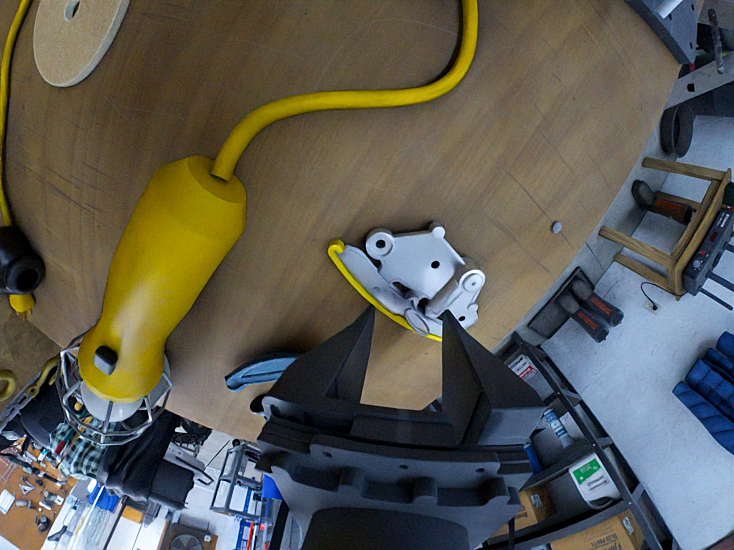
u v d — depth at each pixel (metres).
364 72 0.084
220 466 2.680
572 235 0.129
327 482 0.050
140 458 0.964
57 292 0.120
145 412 1.154
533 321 1.381
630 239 0.895
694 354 0.574
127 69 0.063
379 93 0.076
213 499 1.436
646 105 0.081
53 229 0.094
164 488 0.959
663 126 0.722
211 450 2.314
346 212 0.115
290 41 0.073
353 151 0.101
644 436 0.646
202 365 0.166
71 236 0.100
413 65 0.083
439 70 0.084
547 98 0.088
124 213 0.101
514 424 0.059
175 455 1.182
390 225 0.120
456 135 0.099
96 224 0.100
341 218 0.117
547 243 0.131
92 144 0.077
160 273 0.060
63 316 0.134
